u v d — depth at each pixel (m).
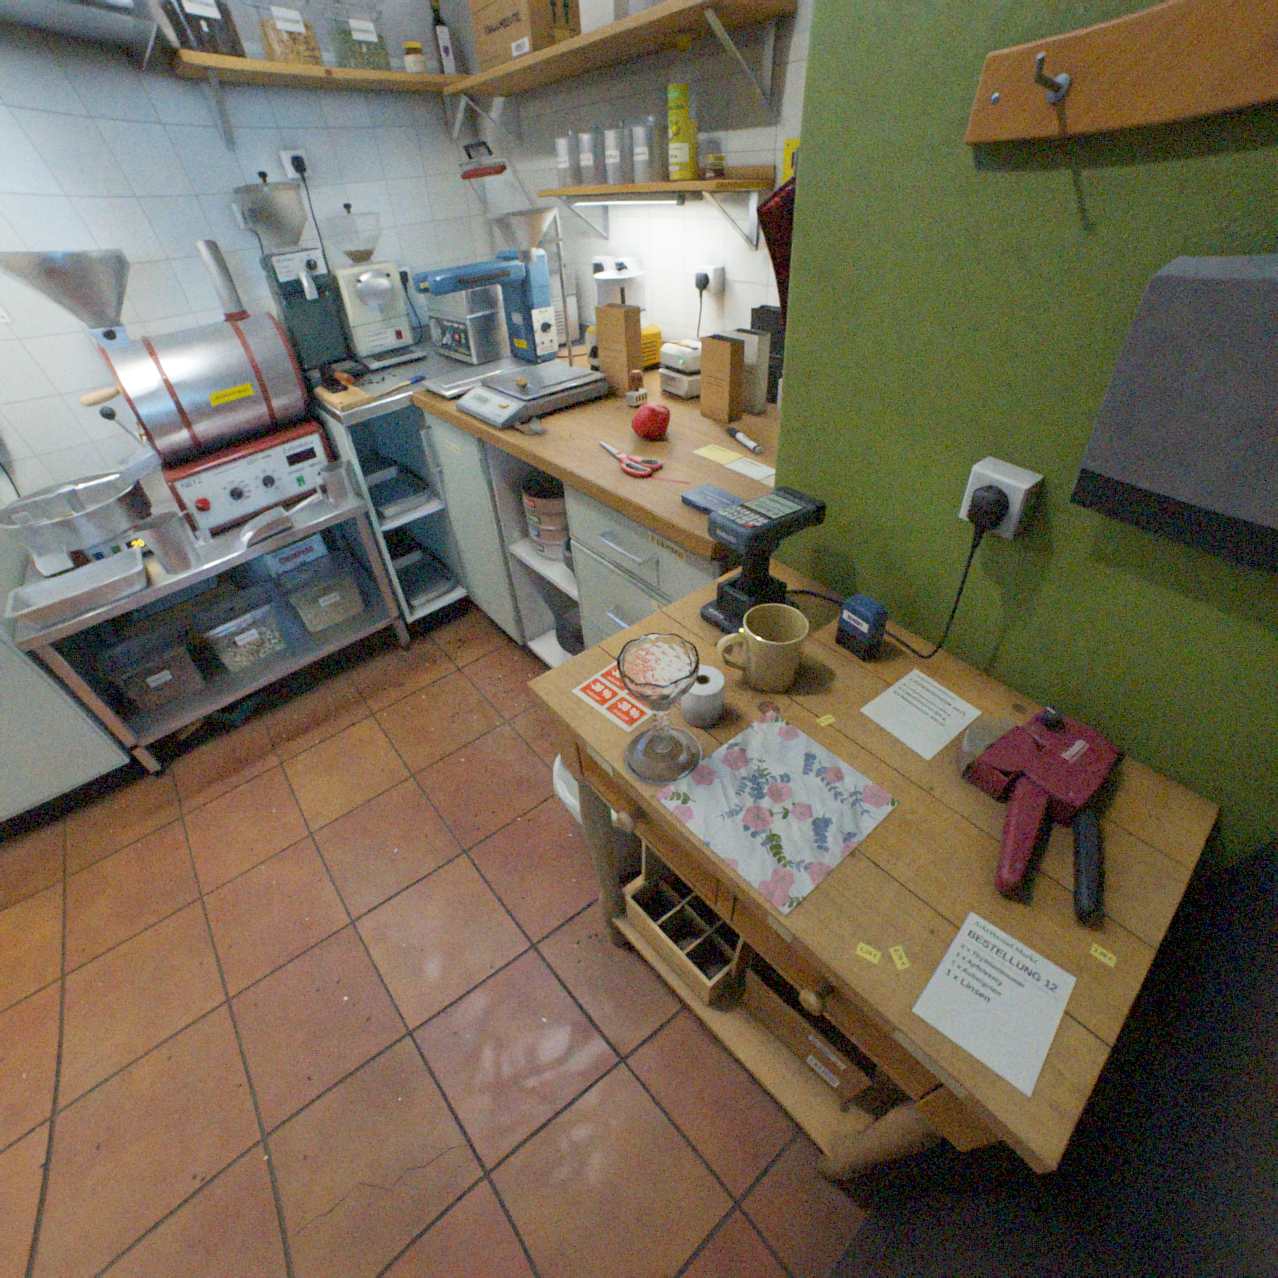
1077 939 0.500
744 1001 1.040
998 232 0.522
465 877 1.491
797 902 0.553
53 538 1.427
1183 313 0.406
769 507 0.784
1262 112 0.386
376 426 2.232
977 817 0.609
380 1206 0.966
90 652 1.781
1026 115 0.456
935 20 0.483
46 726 1.460
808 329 0.742
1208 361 0.411
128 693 1.672
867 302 0.662
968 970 0.489
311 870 1.505
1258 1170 0.313
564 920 1.398
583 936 1.367
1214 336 0.400
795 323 0.753
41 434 1.611
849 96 0.559
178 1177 1.006
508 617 1.963
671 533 1.024
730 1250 0.910
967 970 0.489
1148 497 0.499
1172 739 0.608
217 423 1.554
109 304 1.341
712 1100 1.088
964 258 0.557
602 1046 1.176
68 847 1.558
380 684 2.052
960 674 0.775
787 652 0.719
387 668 2.114
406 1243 0.929
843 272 0.665
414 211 1.961
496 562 1.816
